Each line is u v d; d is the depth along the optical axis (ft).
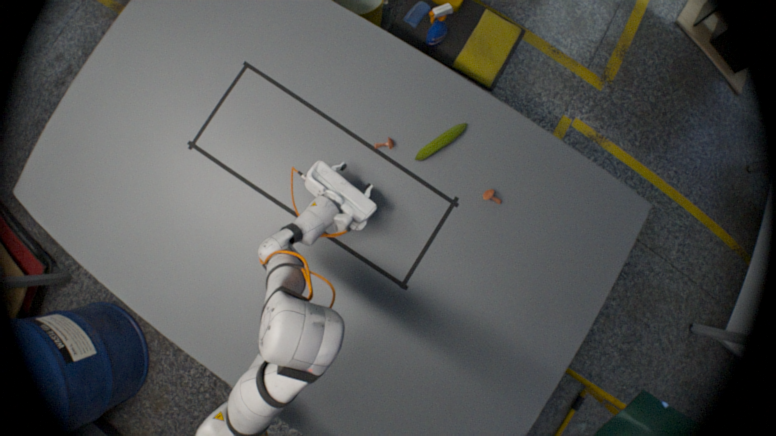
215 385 5.500
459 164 3.368
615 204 3.339
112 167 3.348
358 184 3.343
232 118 3.403
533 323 3.221
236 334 3.196
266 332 1.438
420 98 3.432
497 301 3.241
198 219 3.301
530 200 3.337
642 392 3.110
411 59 3.473
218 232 3.290
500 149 3.386
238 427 1.803
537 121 5.976
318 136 3.388
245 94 3.428
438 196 3.336
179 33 3.497
